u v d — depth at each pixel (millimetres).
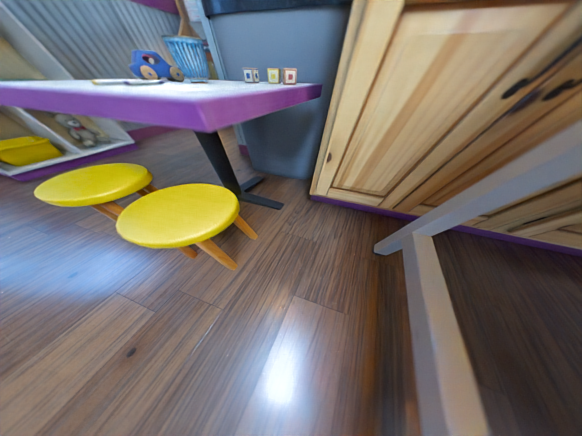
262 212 722
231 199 355
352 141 411
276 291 462
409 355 361
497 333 394
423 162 392
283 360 351
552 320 418
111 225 647
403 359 355
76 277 483
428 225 343
